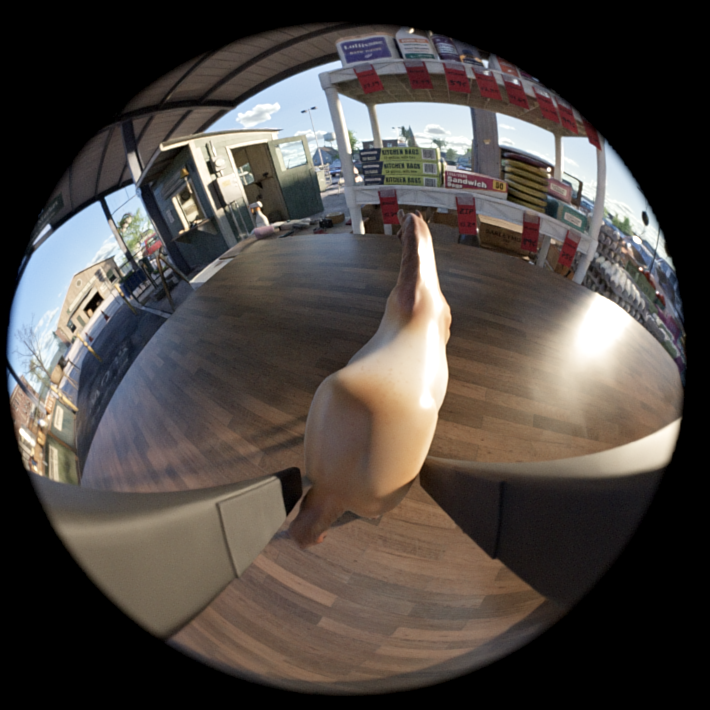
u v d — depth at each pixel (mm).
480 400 183
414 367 79
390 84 207
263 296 364
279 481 62
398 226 997
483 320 244
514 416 163
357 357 92
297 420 205
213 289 448
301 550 125
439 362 87
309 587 101
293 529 65
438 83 150
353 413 67
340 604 88
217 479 172
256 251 550
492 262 332
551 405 155
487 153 624
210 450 194
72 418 1426
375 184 482
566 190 228
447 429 174
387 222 557
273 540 132
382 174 446
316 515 60
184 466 183
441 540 114
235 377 254
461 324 246
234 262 537
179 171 1627
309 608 85
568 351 185
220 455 189
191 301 443
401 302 97
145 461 187
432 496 66
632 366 117
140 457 191
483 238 834
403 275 100
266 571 111
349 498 60
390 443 62
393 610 77
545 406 157
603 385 136
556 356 187
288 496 67
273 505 53
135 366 335
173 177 1728
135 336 2451
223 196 2181
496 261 334
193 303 431
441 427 176
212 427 212
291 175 3092
